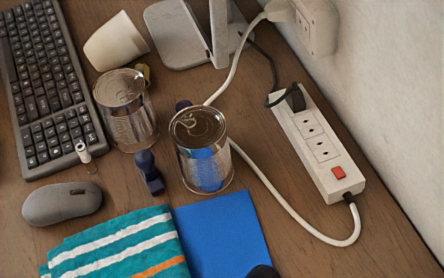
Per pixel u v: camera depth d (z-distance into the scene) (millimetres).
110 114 790
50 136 870
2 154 885
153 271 705
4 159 878
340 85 816
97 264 726
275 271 696
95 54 934
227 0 971
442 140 591
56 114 905
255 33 1004
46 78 953
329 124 853
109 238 748
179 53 974
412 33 575
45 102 917
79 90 927
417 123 631
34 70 972
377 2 623
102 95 793
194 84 938
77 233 768
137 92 789
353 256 712
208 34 777
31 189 835
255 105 894
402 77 627
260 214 765
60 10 1079
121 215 788
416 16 556
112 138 853
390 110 686
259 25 1017
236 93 915
